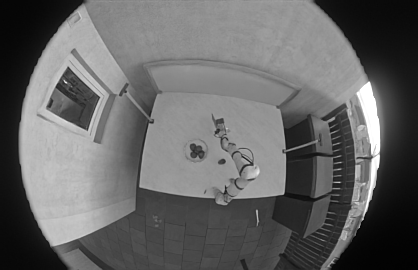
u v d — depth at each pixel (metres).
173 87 1.362
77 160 0.612
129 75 1.158
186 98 1.433
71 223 0.324
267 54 0.706
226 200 0.829
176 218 1.712
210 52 0.851
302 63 0.594
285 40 0.470
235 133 1.321
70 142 0.522
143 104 1.854
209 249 1.538
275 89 1.094
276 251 1.387
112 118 1.120
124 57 0.842
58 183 0.329
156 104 1.418
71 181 0.501
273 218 1.578
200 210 1.754
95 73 0.646
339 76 0.335
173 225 1.675
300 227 0.830
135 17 0.399
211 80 1.188
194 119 1.361
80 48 0.296
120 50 0.727
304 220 0.823
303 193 1.057
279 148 1.276
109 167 1.126
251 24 0.463
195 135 1.315
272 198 1.768
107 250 1.313
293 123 1.818
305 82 0.798
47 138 0.242
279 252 1.360
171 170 1.223
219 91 1.372
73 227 0.325
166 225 1.671
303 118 1.524
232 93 1.372
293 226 0.983
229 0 0.292
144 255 1.432
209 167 1.231
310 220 0.712
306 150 1.174
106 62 0.730
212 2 0.335
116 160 1.277
